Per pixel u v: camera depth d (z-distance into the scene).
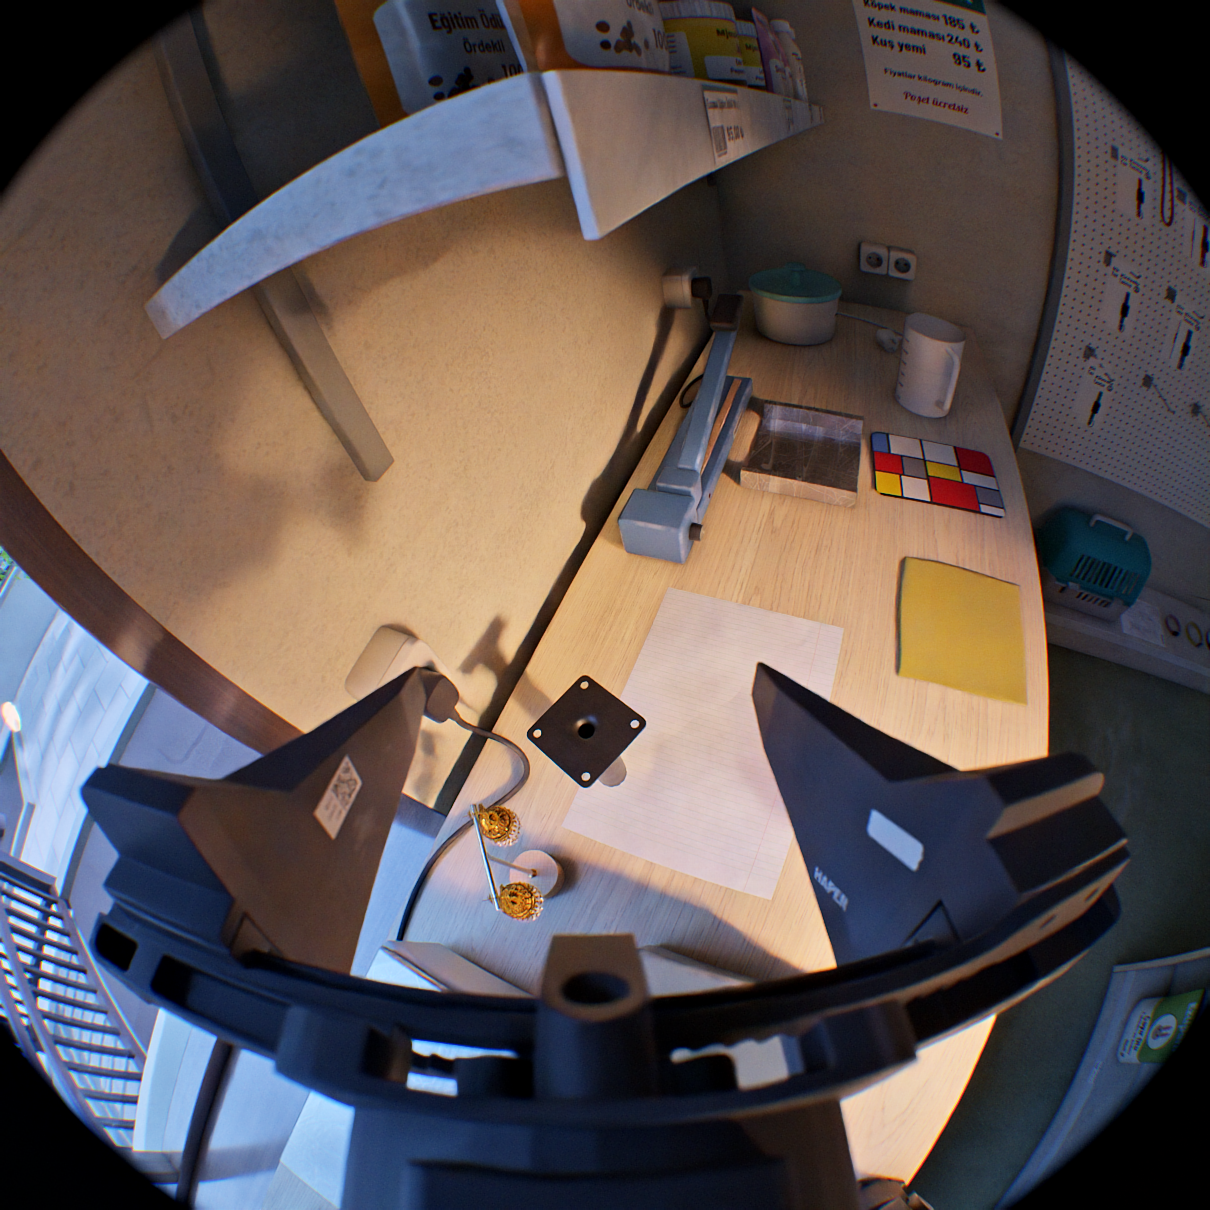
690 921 0.392
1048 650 1.162
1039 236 0.577
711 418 0.616
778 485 0.645
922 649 0.484
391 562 0.400
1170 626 0.904
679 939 0.384
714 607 0.576
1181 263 0.301
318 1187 0.162
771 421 0.745
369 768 0.094
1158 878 0.624
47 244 0.080
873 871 0.073
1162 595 0.968
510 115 0.062
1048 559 1.035
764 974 0.348
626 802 0.469
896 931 0.063
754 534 0.625
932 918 0.055
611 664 0.561
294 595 0.318
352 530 0.354
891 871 0.068
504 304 0.434
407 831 0.569
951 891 0.052
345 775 0.085
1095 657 1.090
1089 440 0.847
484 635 0.548
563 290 0.513
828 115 0.621
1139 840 0.729
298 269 0.240
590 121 0.067
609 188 0.080
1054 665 1.130
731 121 0.134
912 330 0.607
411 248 0.314
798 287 0.823
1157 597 0.974
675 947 0.380
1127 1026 0.350
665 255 0.733
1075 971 0.621
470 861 0.461
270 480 0.278
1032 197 0.512
